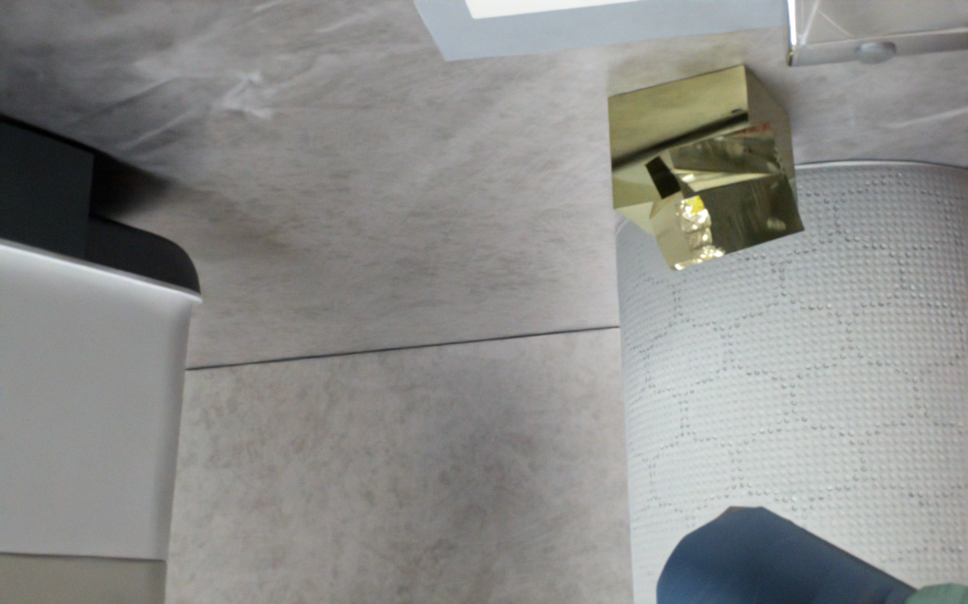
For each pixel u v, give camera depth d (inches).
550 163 12.42
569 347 19.13
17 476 10.80
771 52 10.15
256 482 20.25
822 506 11.65
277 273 15.90
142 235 12.38
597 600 18.00
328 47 9.89
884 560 11.42
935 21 8.46
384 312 17.90
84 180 11.60
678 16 9.27
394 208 13.61
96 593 11.33
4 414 10.77
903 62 10.38
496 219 14.04
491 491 18.94
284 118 11.21
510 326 18.87
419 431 19.57
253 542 19.99
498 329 19.04
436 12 9.13
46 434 11.09
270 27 9.55
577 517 18.41
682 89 10.57
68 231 11.37
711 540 3.05
